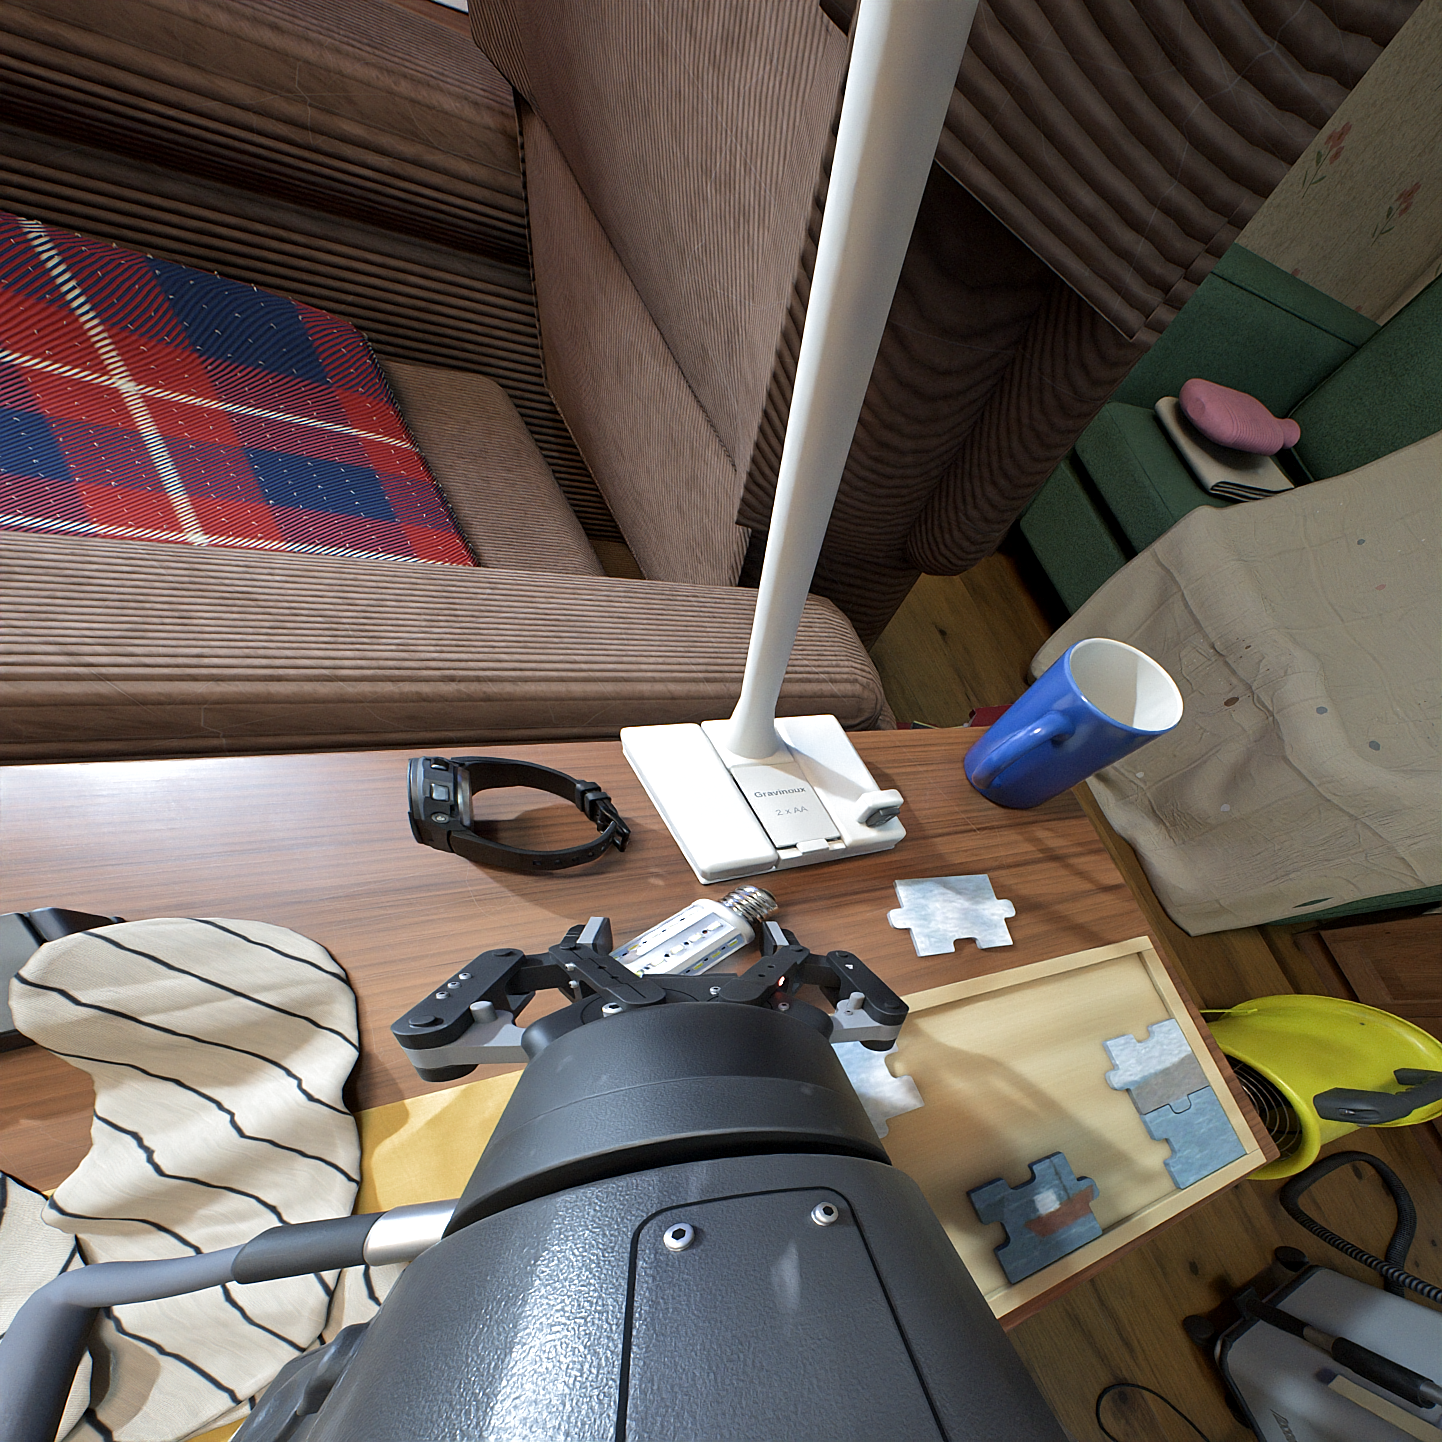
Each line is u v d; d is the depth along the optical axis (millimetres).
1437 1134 1315
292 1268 67
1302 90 145
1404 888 872
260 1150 161
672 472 324
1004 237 189
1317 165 822
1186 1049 313
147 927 162
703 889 241
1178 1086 303
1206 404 872
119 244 341
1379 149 821
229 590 209
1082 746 248
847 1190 61
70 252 305
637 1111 69
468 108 328
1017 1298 236
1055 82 138
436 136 330
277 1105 164
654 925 229
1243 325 898
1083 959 302
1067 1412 856
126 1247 151
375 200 347
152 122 301
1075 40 132
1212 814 1065
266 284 373
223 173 325
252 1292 153
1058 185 156
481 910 207
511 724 256
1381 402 964
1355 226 915
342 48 301
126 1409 142
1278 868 1012
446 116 326
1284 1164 695
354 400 376
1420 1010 1214
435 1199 179
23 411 304
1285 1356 837
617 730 281
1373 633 938
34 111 291
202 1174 155
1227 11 130
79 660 188
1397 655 929
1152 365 927
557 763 232
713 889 243
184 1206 155
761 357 220
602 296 313
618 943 222
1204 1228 1050
